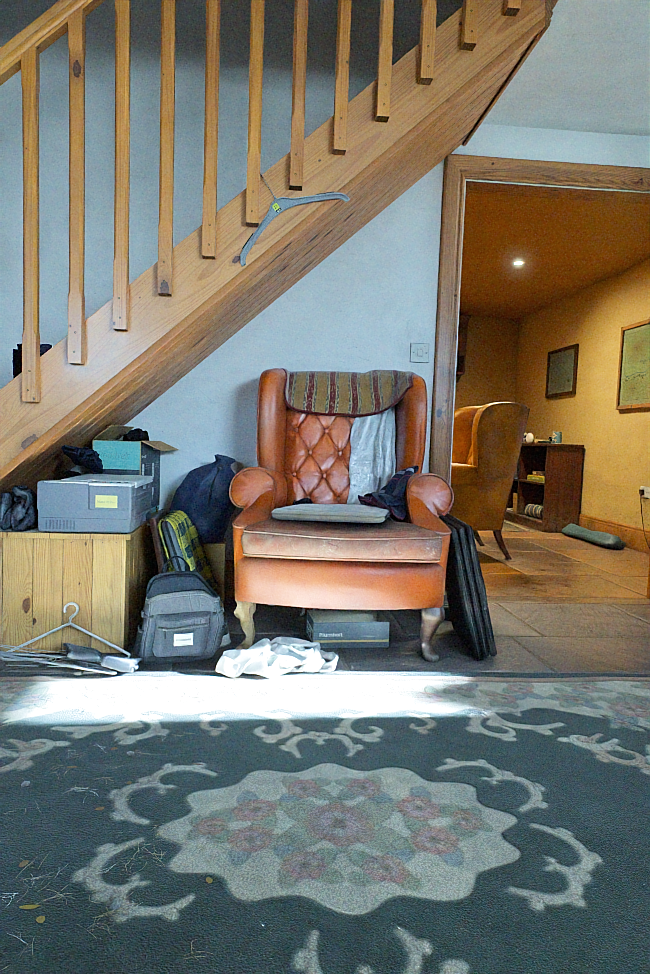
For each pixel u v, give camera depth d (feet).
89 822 4.237
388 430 9.359
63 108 9.651
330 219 7.941
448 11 10.084
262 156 9.960
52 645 7.497
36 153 6.850
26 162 6.822
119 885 3.664
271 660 6.970
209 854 3.952
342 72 7.063
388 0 7.061
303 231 7.441
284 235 7.237
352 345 10.276
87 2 6.785
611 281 18.816
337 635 8.032
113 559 7.498
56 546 7.428
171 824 4.240
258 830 4.206
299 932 3.364
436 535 7.340
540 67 8.715
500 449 14.708
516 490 24.244
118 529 7.427
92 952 3.199
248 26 9.821
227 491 9.370
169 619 7.128
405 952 3.262
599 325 19.388
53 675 6.737
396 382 9.454
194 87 9.804
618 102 9.526
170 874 3.765
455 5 10.088
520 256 17.165
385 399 9.383
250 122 7.010
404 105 7.280
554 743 5.604
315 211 7.246
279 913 3.490
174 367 8.867
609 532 18.350
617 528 17.954
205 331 8.287
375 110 7.235
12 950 3.202
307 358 10.223
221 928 3.373
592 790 4.865
